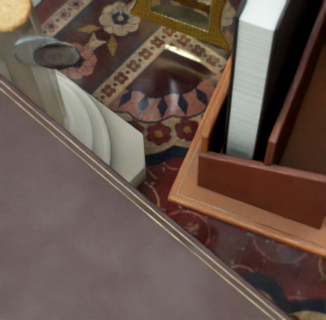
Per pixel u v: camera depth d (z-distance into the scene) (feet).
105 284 1.892
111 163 4.599
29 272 1.909
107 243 1.937
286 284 4.438
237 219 1.945
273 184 1.807
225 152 1.875
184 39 5.156
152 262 1.914
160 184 4.721
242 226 1.945
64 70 5.077
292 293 4.415
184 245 1.930
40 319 1.858
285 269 4.476
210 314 1.855
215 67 5.059
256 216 1.947
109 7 5.281
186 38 5.159
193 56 5.098
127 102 4.965
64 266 1.914
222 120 1.878
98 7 5.284
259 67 1.510
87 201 1.986
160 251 1.925
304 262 4.491
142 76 5.043
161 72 5.052
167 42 5.149
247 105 1.651
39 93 3.639
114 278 1.898
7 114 2.098
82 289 1.888
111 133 4.682
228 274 1.896
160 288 1.885
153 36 5.172
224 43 2.166
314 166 2.001
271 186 1.820
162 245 1.932
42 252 1.931
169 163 4.778
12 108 2.105
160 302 1.870
